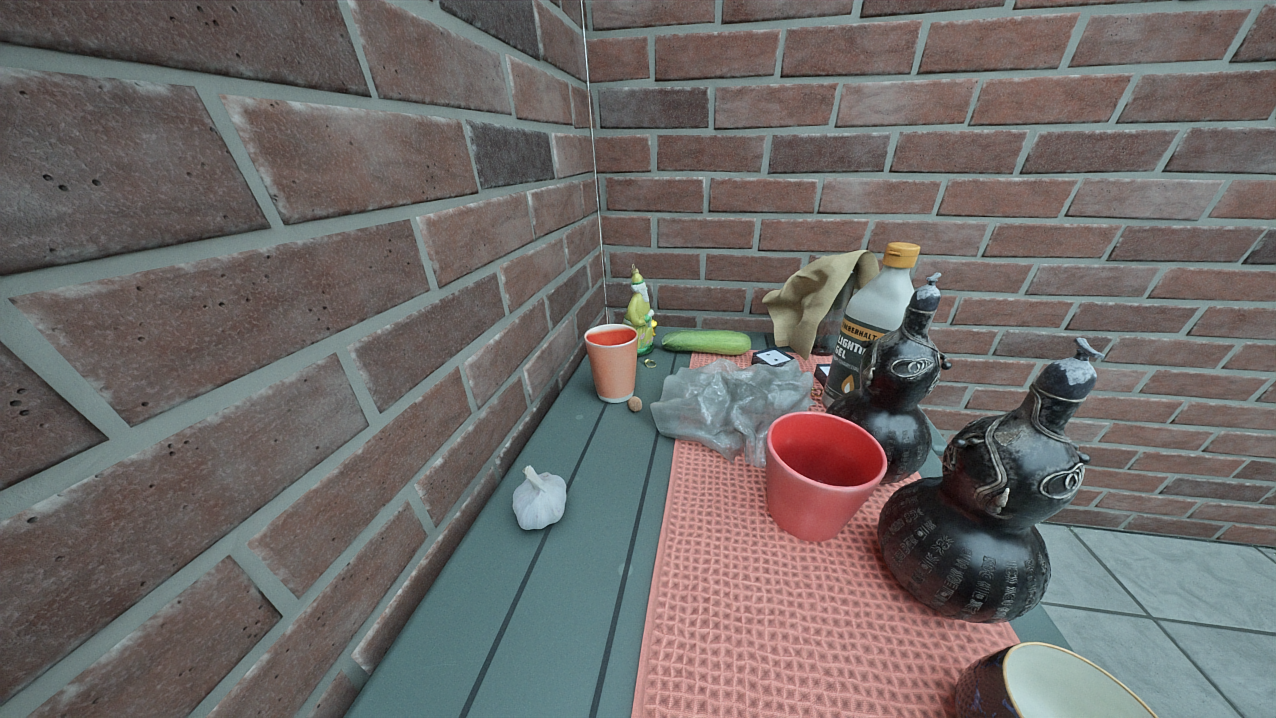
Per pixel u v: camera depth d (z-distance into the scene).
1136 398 0.863
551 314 0.625
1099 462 0.963
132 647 0.179
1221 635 0.838
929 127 0.667
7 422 0.142
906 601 0.321
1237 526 1.000
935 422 0.972
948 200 0.717
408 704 0.265
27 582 0.150
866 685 0.271
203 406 0.200
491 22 0.410
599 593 0.331
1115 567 0.976
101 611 0.169
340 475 0.278
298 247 0.239
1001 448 0.242
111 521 0.170
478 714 0.260
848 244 0.783
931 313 0.341
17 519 0.147
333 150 0.254
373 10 0.276
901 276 0.435
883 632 0.301
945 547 0.273
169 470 0.188
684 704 0.262
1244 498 0.955
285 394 0.237
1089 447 0.945
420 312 0.343
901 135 0.677
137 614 0.182
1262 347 0.769
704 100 0.694
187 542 0.196
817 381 0.628
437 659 0.289
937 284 0.799
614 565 0.353
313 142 0.241
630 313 0.661
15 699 0.150
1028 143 0.658
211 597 0.207
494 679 0.278
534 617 0.314
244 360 0.215
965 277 0.784
